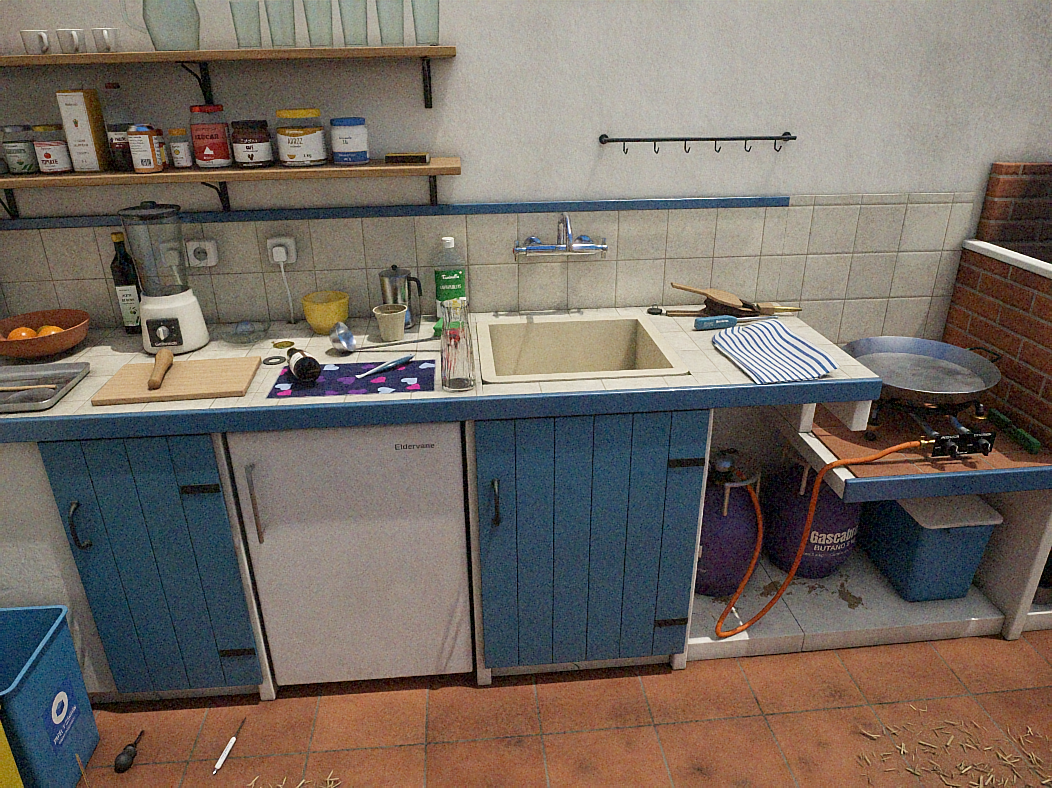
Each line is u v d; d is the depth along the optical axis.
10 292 2.077
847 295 2.316
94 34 1.722
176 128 1.877
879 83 2.070
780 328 1.910
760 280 2.270
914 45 2.036
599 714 1.946
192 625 1.847
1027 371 2.042
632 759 1.816
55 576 1.773
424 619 1.926
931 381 2.047
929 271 2.308
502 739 1.876
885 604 2.223
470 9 1.902
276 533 1.778
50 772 1.637
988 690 1.993
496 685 2.042
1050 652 2.117
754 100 2.060
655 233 2.179
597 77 1.999
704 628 2.141
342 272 2.143
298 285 2.146
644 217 2.157
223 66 1.904
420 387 1.713
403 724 1.922
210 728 1.912
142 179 1.794
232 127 1.848
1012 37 2.049
